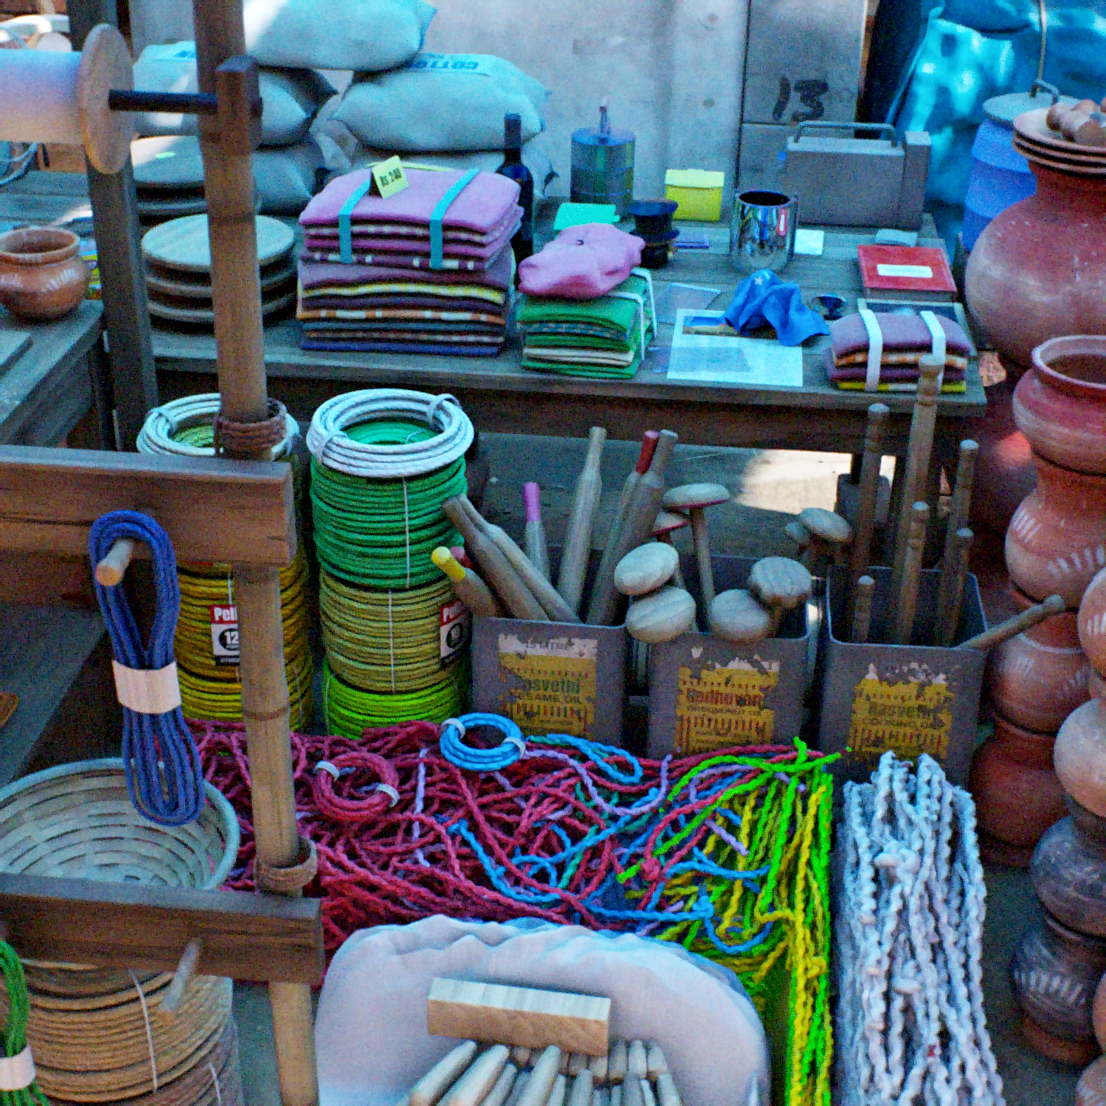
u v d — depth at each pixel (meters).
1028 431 2.358
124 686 1.331
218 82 1.132
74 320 2.560
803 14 4.340
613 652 2.514
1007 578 2.948
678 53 4.436
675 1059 2.198
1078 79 4.389
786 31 4.365
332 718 2.678
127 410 2.661
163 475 1.294
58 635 2.770
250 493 1.294
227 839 2.007
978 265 2.722
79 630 2.785
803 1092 2.120
